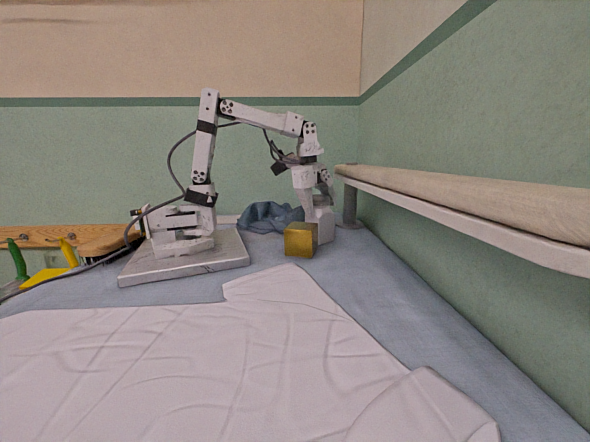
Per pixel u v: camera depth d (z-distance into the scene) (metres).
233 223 0.635
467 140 0.283
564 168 0.183
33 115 0.692
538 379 0.206
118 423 0.154
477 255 0.271
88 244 0.388
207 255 0.387
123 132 0.714
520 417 0.158
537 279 0.205
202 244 0.404
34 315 0.263
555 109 0.188
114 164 0.737
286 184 0.774
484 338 0.228
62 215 0.771
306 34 0.667
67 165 0.732
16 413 0.161
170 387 0.178
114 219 0.781
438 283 0.345
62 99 0.684
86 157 0.728
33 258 0.805
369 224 0.649
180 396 0.171
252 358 0.203
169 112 0.705
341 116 0.727
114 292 0.313
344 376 0.185
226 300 0.290
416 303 0.282
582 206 0.102
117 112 0.699
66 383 0.182
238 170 0.757
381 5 0.534
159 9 0.638
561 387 0.188
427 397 0.160
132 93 0.688
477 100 0.266
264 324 0.244
